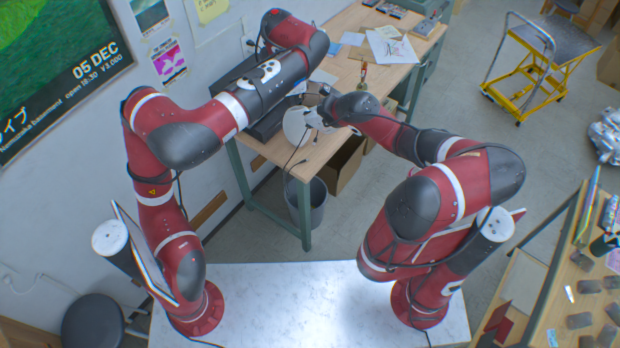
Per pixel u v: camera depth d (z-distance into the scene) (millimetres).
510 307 1649
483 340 1499
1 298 999
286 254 2003
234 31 1348
